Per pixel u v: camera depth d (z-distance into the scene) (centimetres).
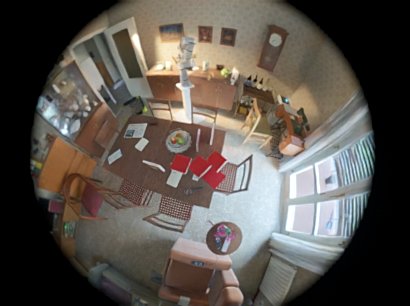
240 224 151.1
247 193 172.4
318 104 105.4
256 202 165.6
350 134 55.0
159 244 134.3
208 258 86.4
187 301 55.6
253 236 141.1
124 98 277.0
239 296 39.3
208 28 116.0
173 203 123.4
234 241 97.2
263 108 241.3
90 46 153.7
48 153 65.8
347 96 49.9
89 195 117.5
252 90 185.1
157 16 96.4
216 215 158.0
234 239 98.2
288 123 141.4
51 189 68.2
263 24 85.2
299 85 151.1
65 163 99.1
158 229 145.2
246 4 63.5
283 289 49.3
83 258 87.7
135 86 240.8
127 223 144.1
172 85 199.9
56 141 78.0
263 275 105.0
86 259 89.3
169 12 91.0
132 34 112.6
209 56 166.9
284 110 153.9
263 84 186.8
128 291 59.8
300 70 124.7
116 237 129.6
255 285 96.4
